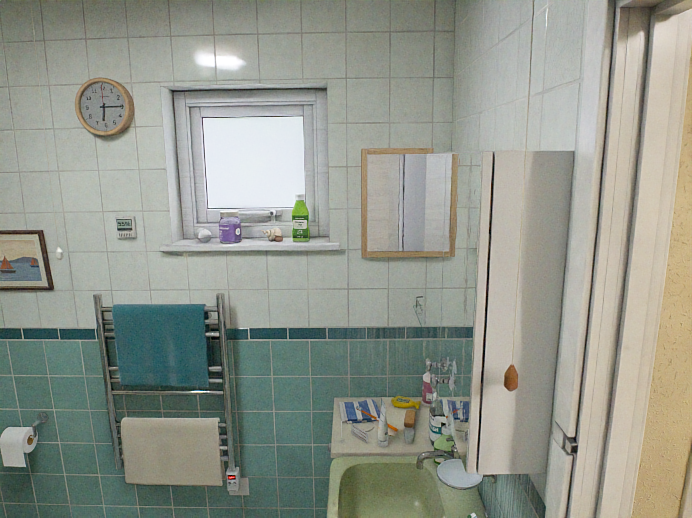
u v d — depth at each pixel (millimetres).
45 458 2050
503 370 872
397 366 1942
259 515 2092
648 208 692
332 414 1988
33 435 1945
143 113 1752
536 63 949
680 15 649
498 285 840
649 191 687
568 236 821
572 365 776
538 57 938
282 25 1686
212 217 1966
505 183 804
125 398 1986
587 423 776
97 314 1813
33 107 1752
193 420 1904
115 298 1898
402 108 1739
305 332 1917
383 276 1867
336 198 1808
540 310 848
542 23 914
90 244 1854
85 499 2089
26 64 1721
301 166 1940
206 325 1854
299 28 1688
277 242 1852
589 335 750
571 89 799
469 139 1499
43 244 1827
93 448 2036
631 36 656
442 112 1740
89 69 1723
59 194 1816
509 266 833
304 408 1984
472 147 1462
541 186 804
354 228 1830
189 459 1925
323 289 1881
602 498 791
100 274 1878
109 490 2077
